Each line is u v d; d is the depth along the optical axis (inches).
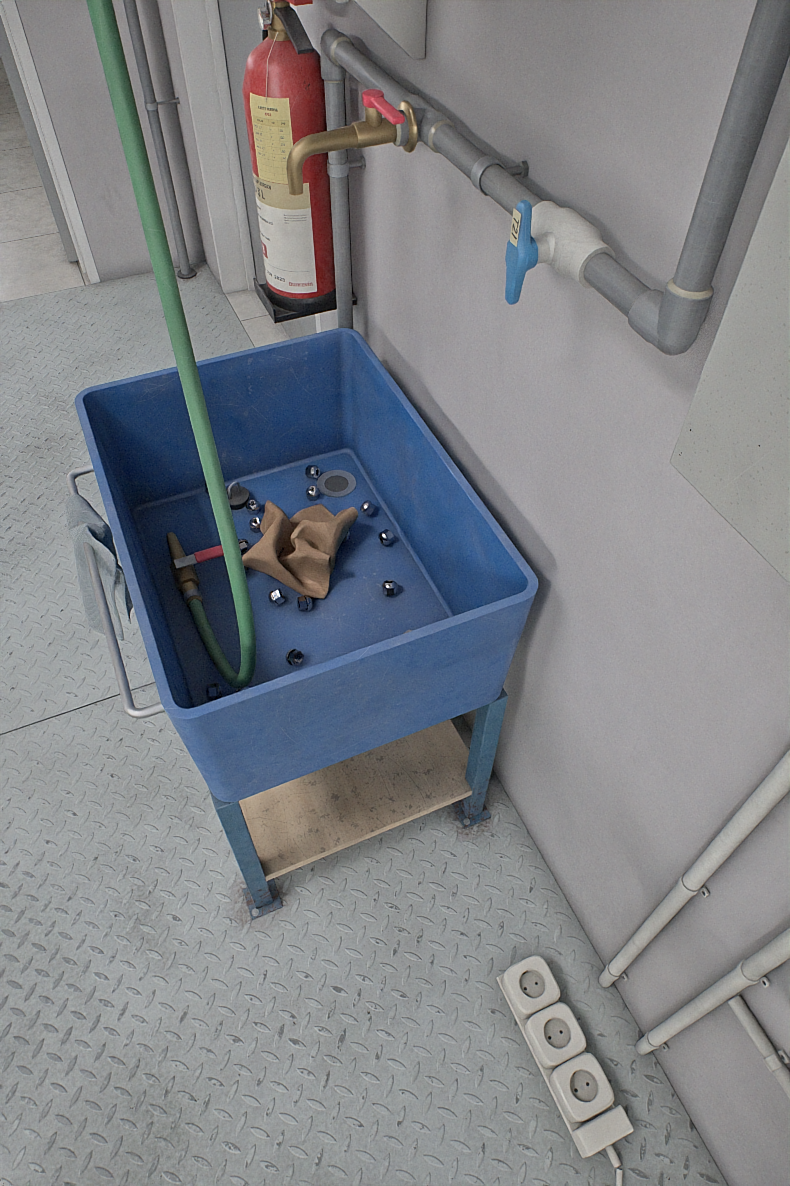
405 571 47.65
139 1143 42.82
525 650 44.60
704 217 19.89
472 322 38.02
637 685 34.25
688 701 30.98
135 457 48.41
